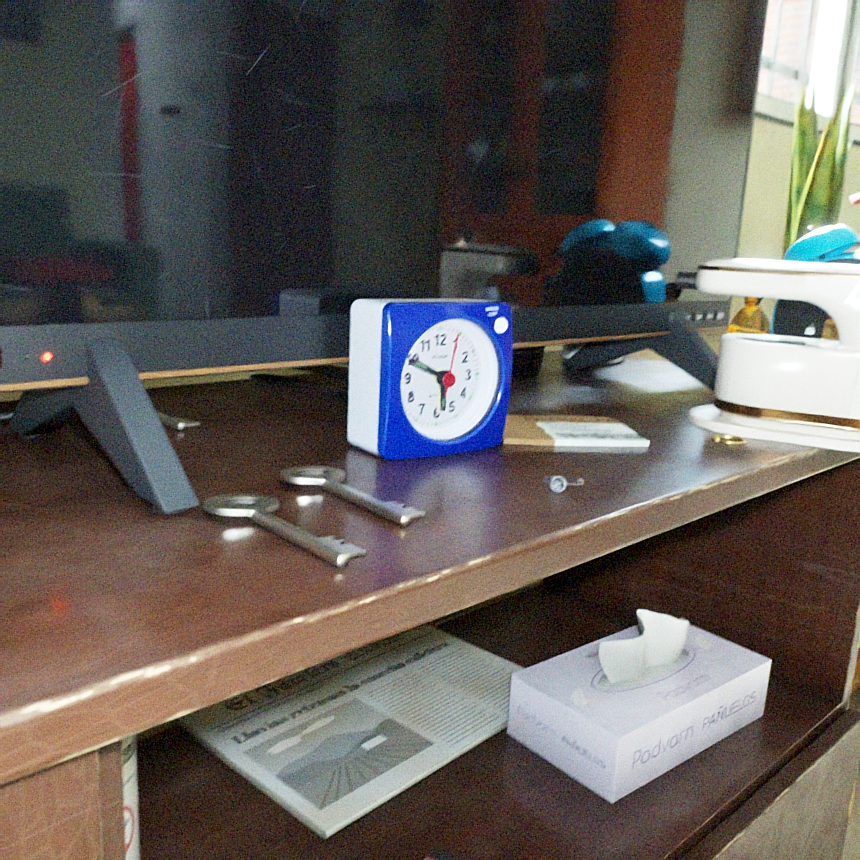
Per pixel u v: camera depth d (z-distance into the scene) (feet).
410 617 1.031
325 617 0.937
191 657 0.828
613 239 2.216
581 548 1.264
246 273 1.485
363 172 1.618
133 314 1.357
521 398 2.239
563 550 1.232
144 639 0.851
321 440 1.689
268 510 1.223
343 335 1.662
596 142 2.090
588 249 2.150
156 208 1.350
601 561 3.286
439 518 1.258
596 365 2.753
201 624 0.889
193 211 1.394
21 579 0.977
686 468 1.612
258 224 1.483
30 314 1.249
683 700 2.289
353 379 1.613
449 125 1.746
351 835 1.984
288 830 1.990
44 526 1.147
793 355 1.857
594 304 2.213
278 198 1.500
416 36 1.643
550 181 1.998
